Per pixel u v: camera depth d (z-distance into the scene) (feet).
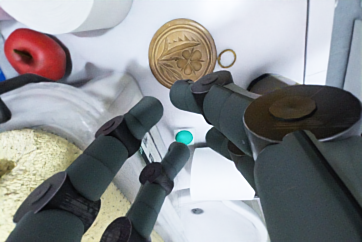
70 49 0.801
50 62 0.679
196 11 0.673
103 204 0.373
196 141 1.090
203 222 2.621
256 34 0.705
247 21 0.680
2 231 0.260
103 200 0.376
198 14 0.679
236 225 2.400
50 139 0.336
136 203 0.253
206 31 0.683
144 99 0.265
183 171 1.282
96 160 0.193
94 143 0.207
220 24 0.694
